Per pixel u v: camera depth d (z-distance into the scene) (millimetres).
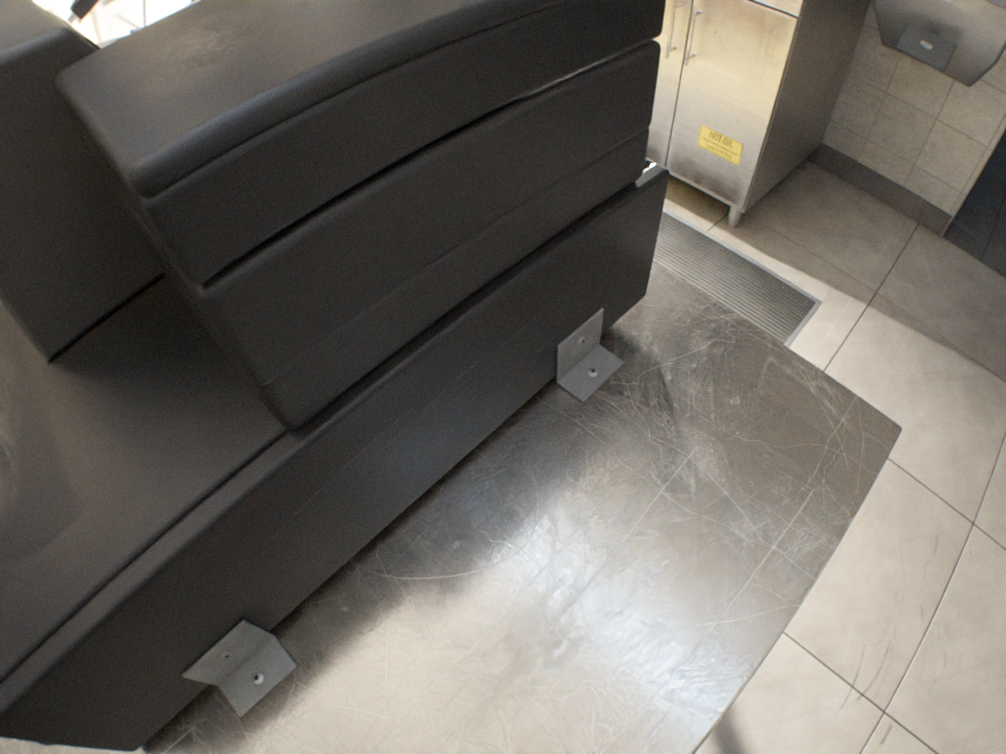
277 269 150
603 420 325
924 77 1487
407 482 274
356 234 165
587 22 179
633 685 246
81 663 159
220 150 116
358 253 171
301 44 134
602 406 330
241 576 210
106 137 114
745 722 990
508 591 272
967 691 979
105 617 160
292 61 127
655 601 268
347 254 167
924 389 1421
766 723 986
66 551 171
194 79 127
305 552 238
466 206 195
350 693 243
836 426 321
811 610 1108
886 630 1072
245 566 209
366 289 183
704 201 1852
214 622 212
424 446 266
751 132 1437
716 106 1459
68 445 196
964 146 1531
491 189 200
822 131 1836
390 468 253
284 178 134
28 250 185
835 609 1106
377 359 209
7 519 177
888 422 322
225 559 196
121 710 191
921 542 1178
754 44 1250
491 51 158
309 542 236
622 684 246
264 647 251
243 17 153
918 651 1040
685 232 1760
